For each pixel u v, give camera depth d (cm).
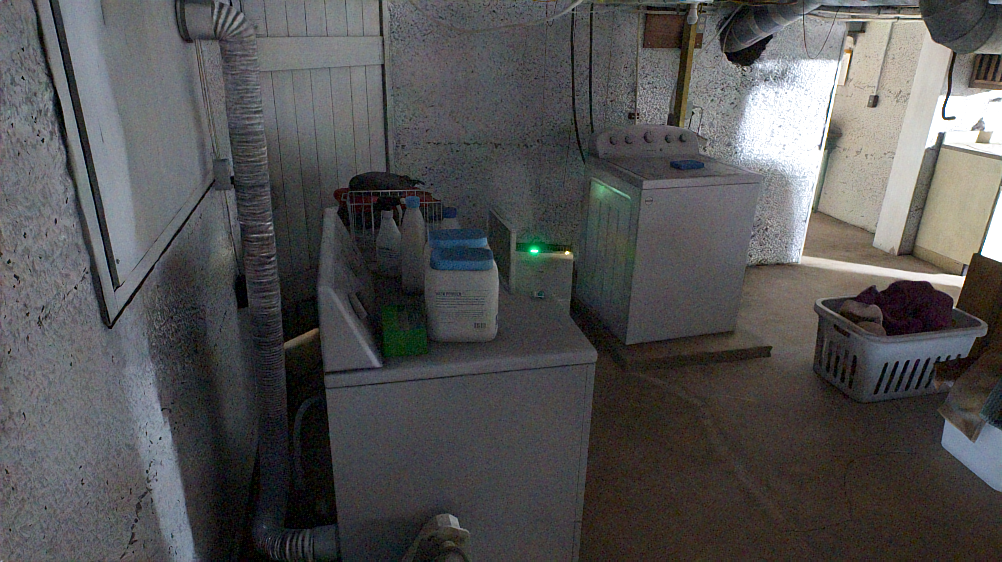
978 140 496.1
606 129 368.4
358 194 283.3
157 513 133.7
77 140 106.9
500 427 167.5
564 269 355.0
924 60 485.7
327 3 330.8
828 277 474.9
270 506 226.2
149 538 128.5
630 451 276.4
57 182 101.0
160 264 153.6
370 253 254.2
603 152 362.1
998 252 471.4
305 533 208.2
